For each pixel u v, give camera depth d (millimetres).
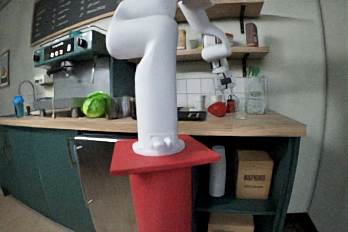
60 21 1431
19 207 1248
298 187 1105
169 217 371
